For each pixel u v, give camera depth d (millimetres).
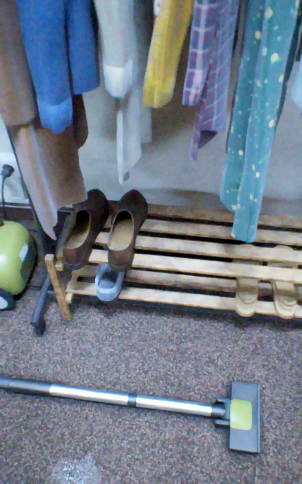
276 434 1264
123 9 679
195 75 722
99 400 1307
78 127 1251
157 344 1439
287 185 1485
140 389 1350
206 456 1231
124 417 1300
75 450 1247
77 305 1534
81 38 727
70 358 1415
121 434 1271
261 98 757
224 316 1498
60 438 1267
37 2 648
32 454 1242
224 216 1364
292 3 671
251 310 1330
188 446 1248
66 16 691
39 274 1616
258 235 1316
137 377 1373
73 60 743
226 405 1280
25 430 1282
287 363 1392
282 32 694
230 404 1282
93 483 1195
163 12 672
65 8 683
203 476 1201
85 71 772
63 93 763
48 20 665
